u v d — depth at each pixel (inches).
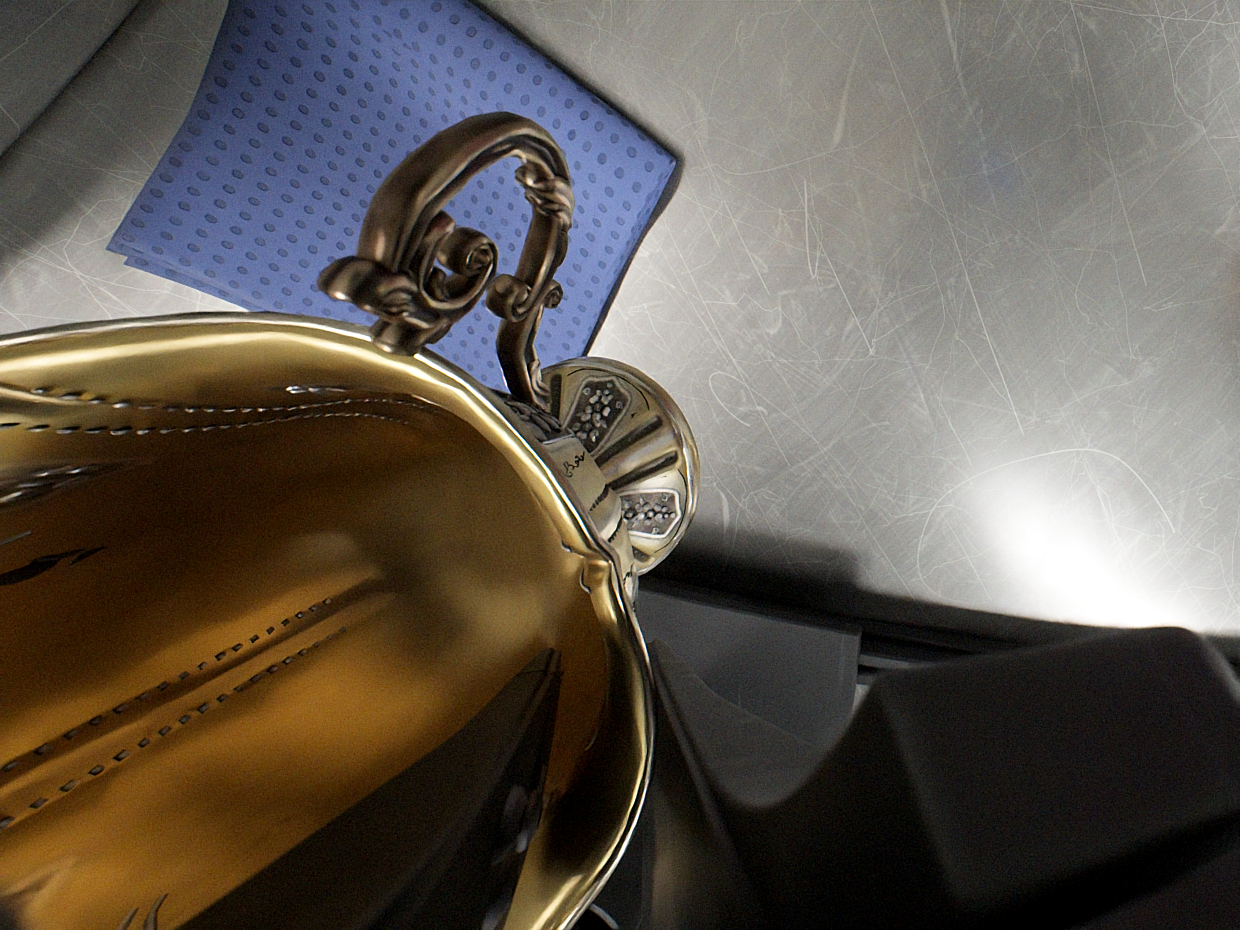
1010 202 10.16
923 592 11.97
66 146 8.81
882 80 9.52
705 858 2.09
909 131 9.75
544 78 8.78
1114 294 10.68
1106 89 9.82
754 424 10.81
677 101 9.33
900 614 12.08
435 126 8.91
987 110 9.76
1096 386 11.09
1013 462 11.35
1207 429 11.48
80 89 8.63
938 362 10.76
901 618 12.10
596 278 9.66
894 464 11.19
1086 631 12.51
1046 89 9.75
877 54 9.42
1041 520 11.72
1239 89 9.96
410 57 8.47
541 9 8.78
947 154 9.89
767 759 2.50
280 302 9.37
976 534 11.70
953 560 11.82
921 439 11.10
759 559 11.54
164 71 8.62
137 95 8.68
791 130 9.60
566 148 8.94
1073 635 12.51
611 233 9.45
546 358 10.04
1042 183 10.12
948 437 11.13
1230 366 11.19
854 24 9.28
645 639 10.63
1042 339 10.79
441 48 8.40
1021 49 9.57
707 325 10.28
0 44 7.94
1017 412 11.10
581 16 8.86
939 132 9.79
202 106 8.57
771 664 10.95
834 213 9.98
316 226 9.15
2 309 9.35
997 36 9.49
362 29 8.32
